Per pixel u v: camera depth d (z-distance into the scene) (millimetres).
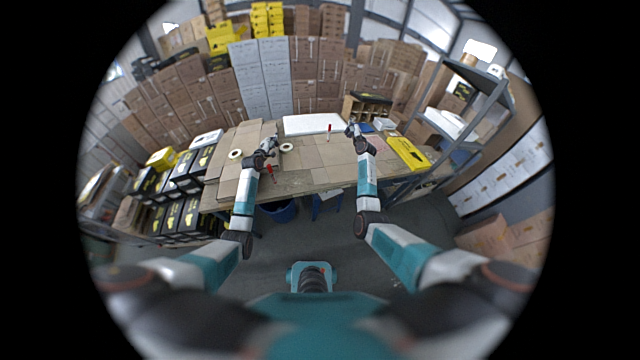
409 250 167
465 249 966
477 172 1016
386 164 680
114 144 924
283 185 567
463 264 87
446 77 1077
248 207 400
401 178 745
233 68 1133
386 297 870
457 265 88
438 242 1142
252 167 432
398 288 907
